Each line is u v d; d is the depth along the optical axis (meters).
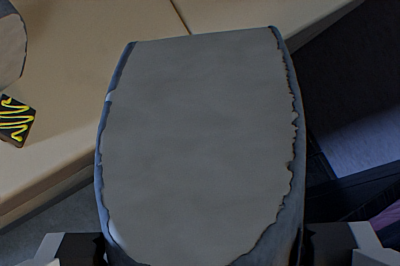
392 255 0.135
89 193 1.097
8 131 0.494
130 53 0.215
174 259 0.138
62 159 0.520
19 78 0.515
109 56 0.532
